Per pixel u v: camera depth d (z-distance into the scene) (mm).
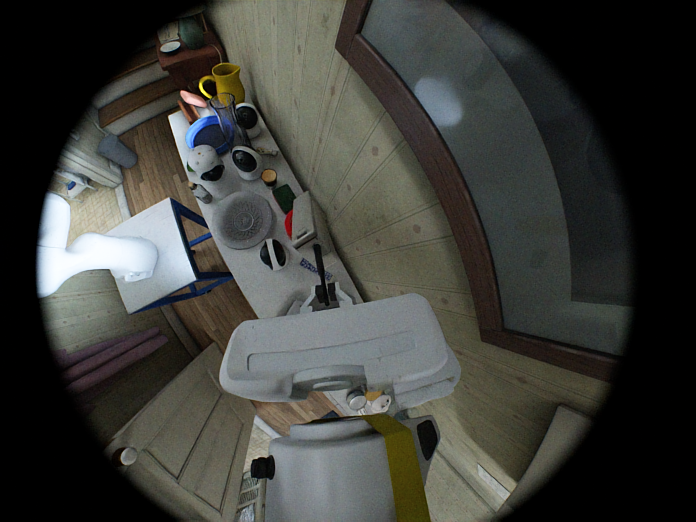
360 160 219
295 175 530
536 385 112
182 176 956
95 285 426
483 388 206
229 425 718
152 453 258
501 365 157
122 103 555
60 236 123
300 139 340
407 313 123
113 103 519
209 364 847
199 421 540
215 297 1062
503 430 183
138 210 835
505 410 168
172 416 424
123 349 404
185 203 977
